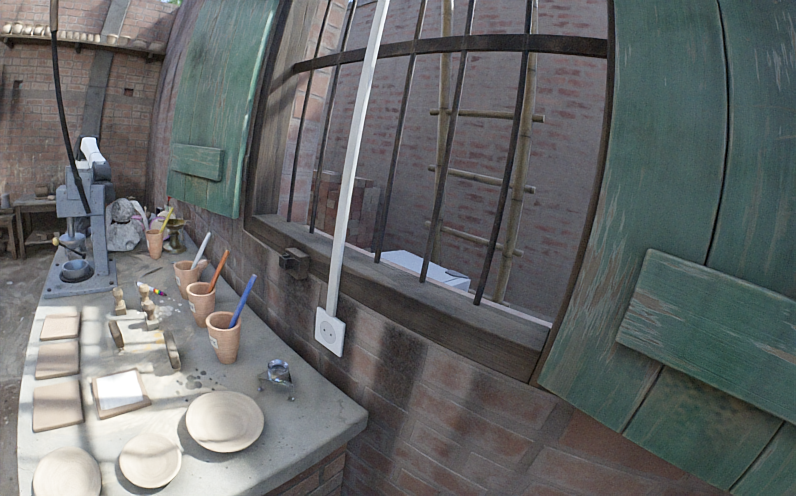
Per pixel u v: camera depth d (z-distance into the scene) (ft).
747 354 0.329
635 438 0.568
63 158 5.904
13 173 4.128
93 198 1.795
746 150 0.400
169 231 3.440
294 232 2.239
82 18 4.743
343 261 1.823
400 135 1.764
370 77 1.568
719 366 0.391
